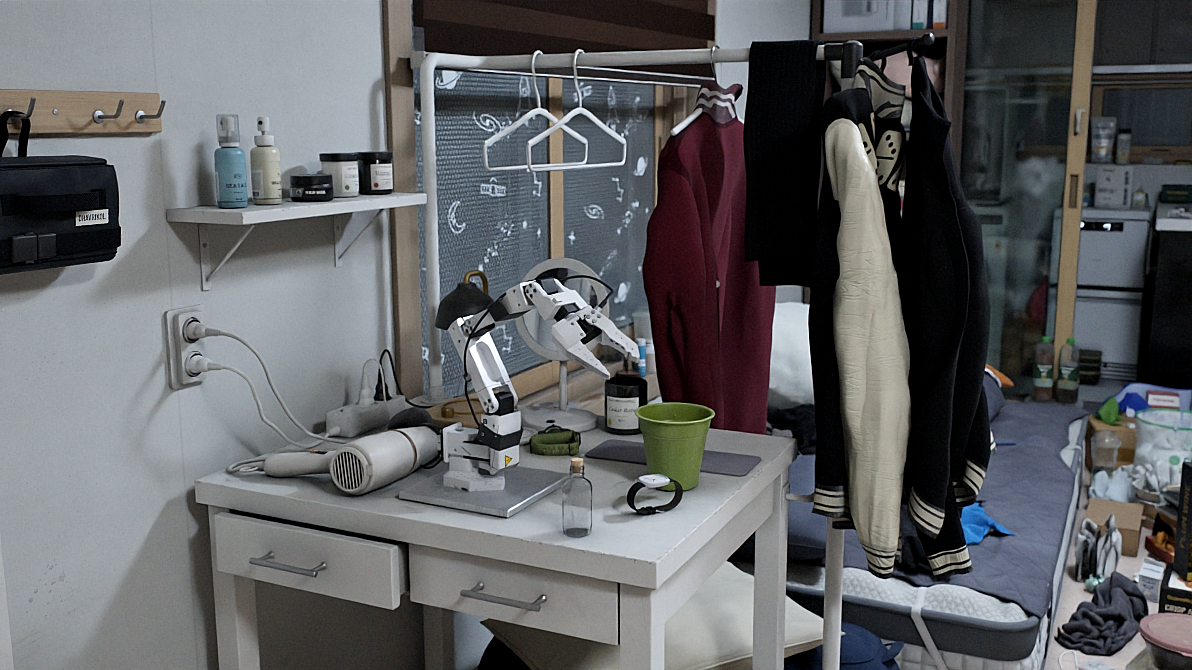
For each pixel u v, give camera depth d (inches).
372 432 78.38
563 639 84.39
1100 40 236.22
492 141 81.33
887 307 70.05
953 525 72.22
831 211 71.60
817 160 79.15
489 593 60.32
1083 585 125.18
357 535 71.33
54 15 58.57
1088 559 126.04
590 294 78.05
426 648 91.14
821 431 72.15
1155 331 191.40
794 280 81.54
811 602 99.88
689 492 65.39
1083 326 223.76
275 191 68.79
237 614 69.10
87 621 63.29
